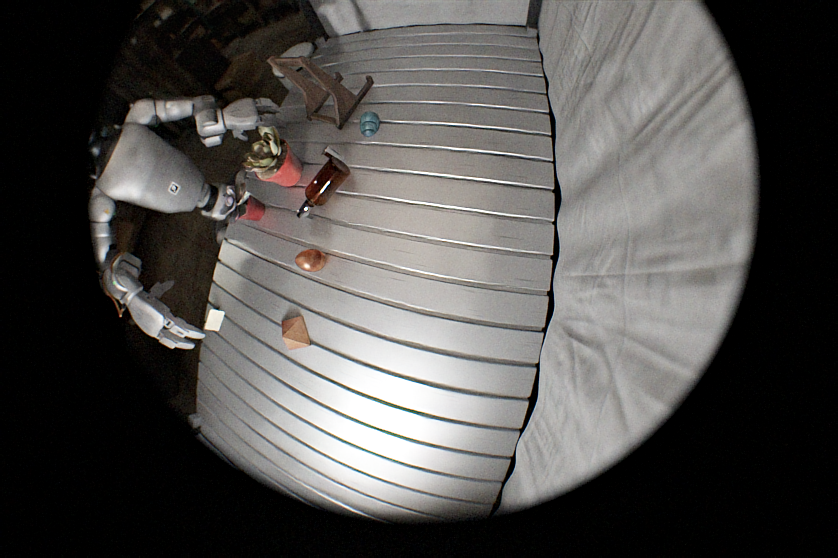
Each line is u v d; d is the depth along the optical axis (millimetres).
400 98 520
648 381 86
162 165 387
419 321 334
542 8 472
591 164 262
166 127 2136
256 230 458
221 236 602
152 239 1713
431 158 442
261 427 276
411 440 254
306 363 329
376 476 229
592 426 112
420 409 274
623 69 170
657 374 82
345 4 596
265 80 2217
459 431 249
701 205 86
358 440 259
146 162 340
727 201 66
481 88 498
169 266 1492
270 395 307
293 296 384
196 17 2478
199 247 1485
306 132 541
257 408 295
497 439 232
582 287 224
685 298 82
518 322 305
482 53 537
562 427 157
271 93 2053
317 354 334
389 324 339
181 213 1713
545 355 260
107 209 252
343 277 383
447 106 485
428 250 377
